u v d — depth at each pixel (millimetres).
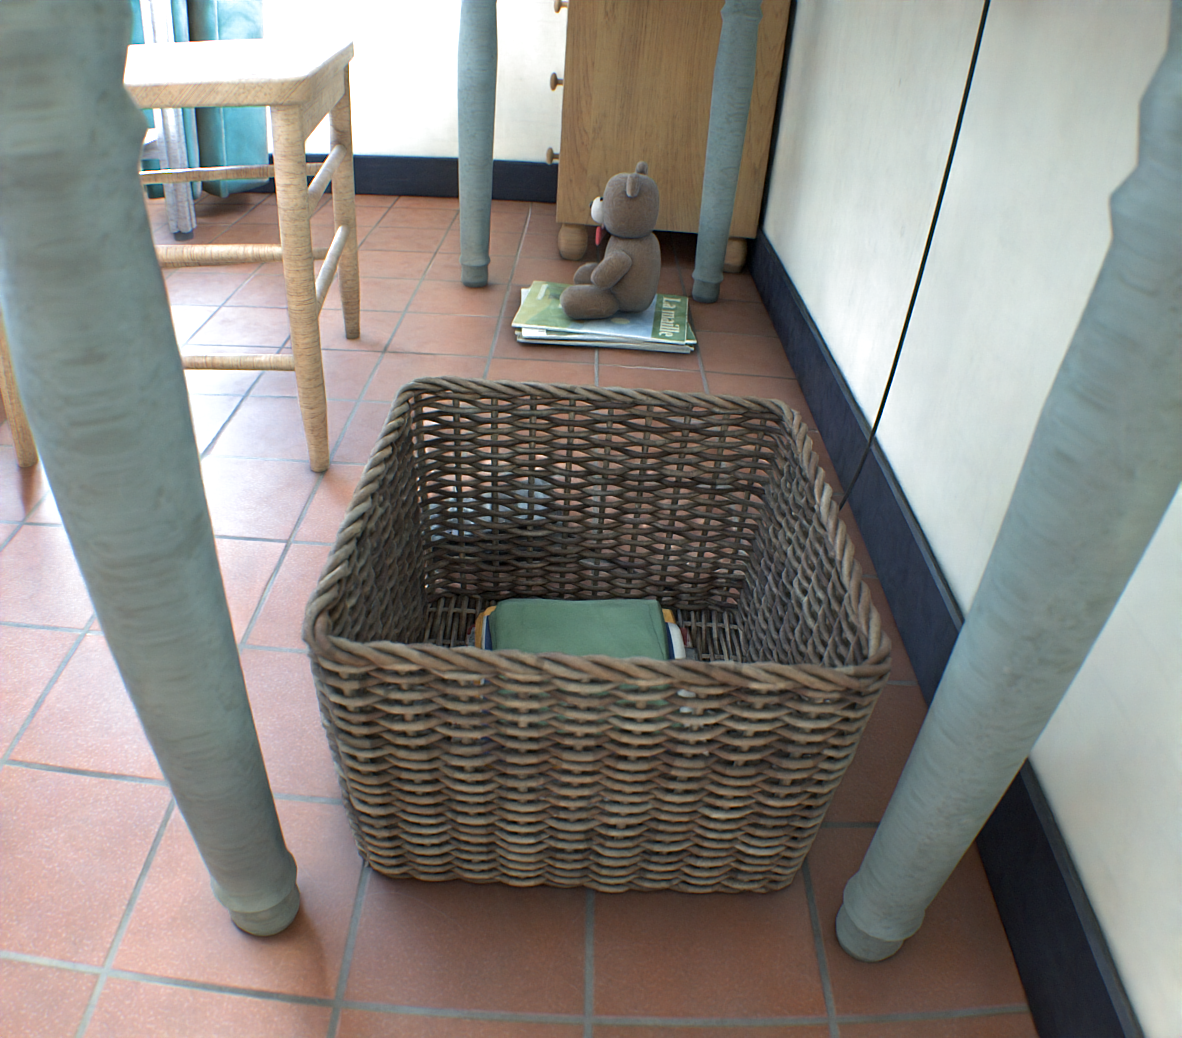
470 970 551
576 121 1560
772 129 1624
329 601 495
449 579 844
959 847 477
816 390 1222
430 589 837
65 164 258
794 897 613
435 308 1479
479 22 1297
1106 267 310
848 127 1135
